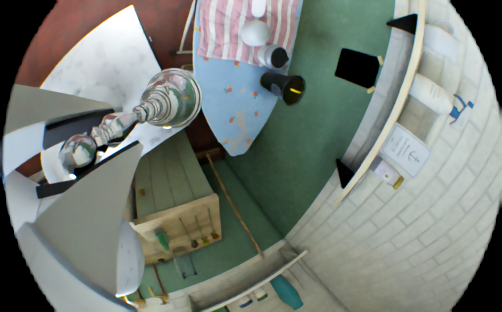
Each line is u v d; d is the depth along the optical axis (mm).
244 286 779
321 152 658
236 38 330
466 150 116
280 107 808
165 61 834
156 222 535
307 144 719
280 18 337
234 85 429
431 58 149
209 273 817
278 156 940
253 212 1293
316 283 808
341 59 434
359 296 509
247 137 602
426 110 231
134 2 391
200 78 358
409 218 325
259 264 927
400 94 216
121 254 82
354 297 542
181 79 98
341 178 491
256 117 563
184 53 865
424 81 165
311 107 637
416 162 237
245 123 551
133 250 98
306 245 896
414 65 156
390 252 386
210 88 394
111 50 168
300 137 747
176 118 93
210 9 239
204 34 281
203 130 1418
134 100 277
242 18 294
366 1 223
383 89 344
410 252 297
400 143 274
